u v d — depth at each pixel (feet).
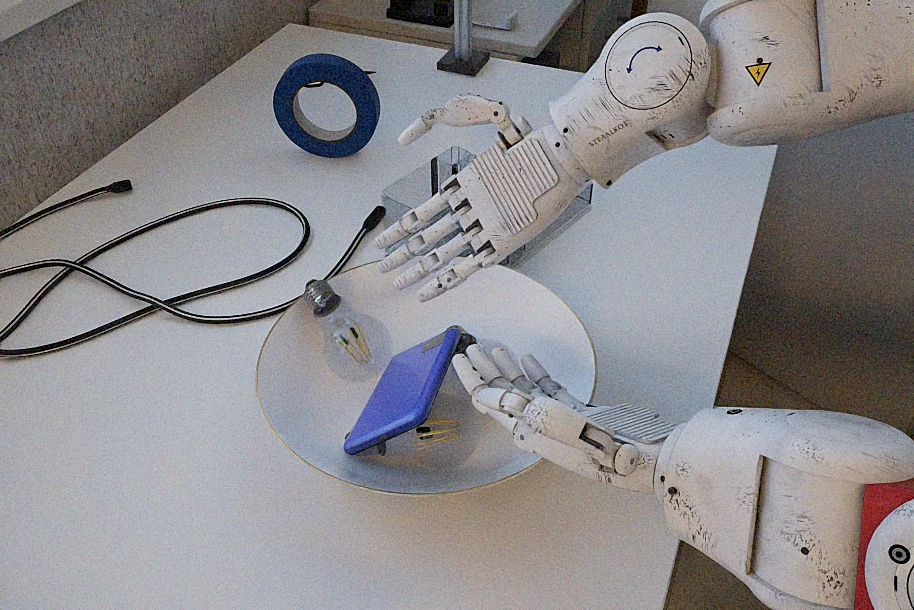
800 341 5.847
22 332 2.671
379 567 2.037
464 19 3.904
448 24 4.630
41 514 2.156
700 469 1.527
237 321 2.686
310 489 2.210
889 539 1.272
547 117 3.694
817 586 1.390
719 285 2.827
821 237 5.352
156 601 1.973
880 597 1.288
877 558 1.286
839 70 1.780
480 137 3.568
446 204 2.280
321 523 2.131
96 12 3.474
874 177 4.904
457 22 3.926
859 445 1.358
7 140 3.225
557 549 2.071
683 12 5.393
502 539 2.094
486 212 2.189
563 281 2.847
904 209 4.851
